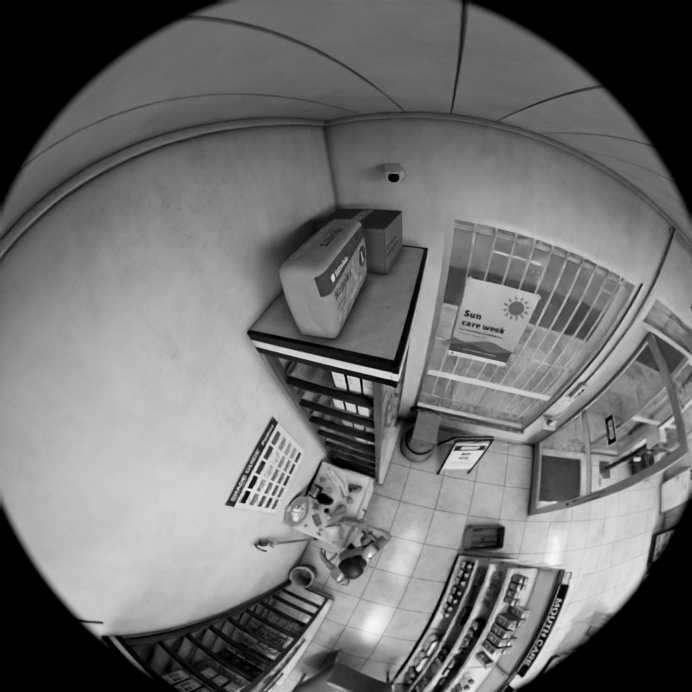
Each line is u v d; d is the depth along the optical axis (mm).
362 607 1367
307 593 1444
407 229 1083
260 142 511
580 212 537
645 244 327
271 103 323
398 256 953
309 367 1230
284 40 75
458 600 1155
